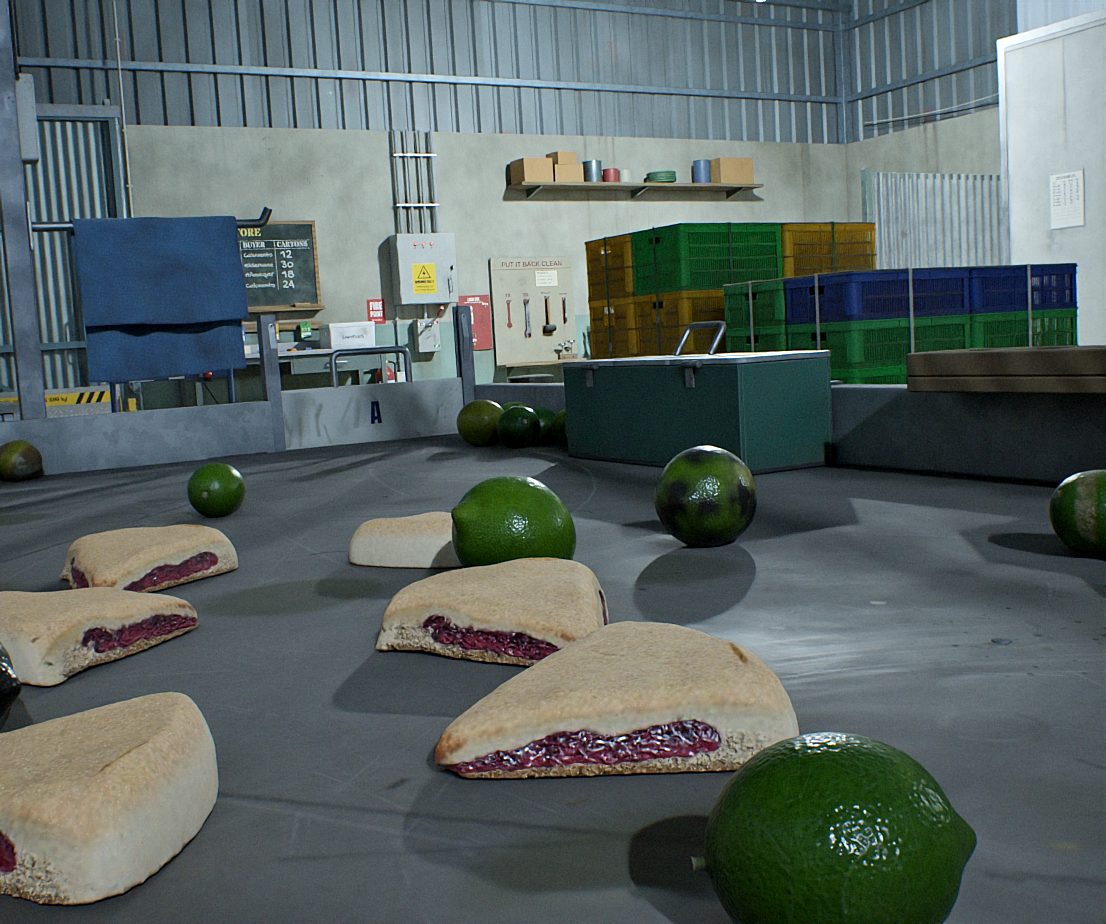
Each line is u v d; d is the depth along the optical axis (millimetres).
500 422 1424
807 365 1044
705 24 11029
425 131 9799
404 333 9691
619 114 10660
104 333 1532
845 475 987
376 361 8975
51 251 8366
